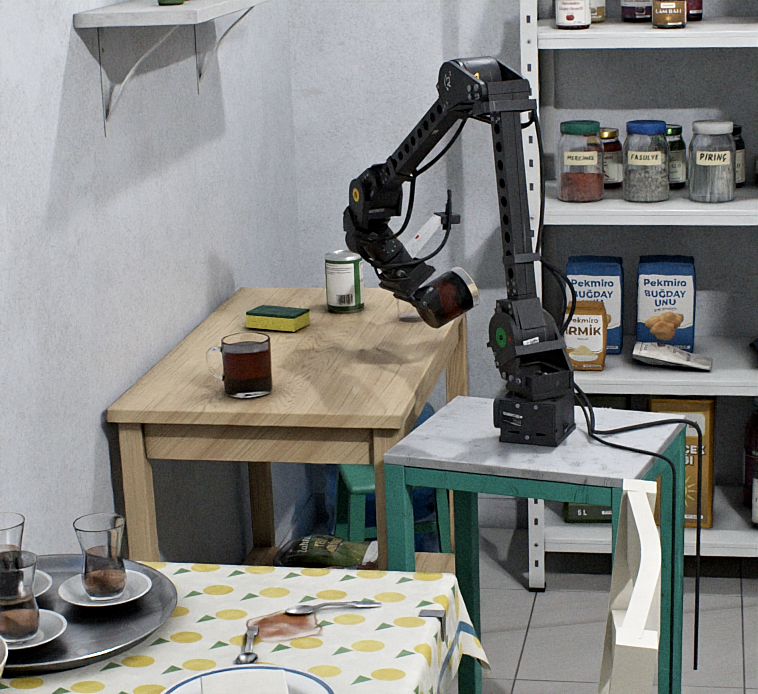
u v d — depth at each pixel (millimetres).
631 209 3615
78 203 2698
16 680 1837
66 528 2664
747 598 3793
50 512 2598
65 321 2651
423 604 1998
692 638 3607
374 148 4074
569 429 2606
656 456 2497
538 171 3618
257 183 3773
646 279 3855
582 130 3667
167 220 3148
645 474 2478
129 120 2930
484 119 2680
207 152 3392
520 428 2566
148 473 2849
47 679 1838
